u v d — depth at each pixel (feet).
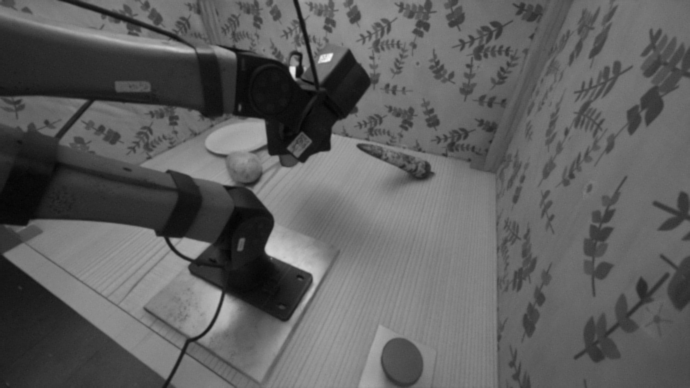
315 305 1.224
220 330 1.097
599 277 0.600
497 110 1.867
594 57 0.929
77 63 0.524
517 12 1.529
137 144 2.161
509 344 0.966
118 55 0.557
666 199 0.484
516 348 0.903
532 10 1.498
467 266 1.379
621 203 0.596
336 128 2.563
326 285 1.305
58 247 1.527
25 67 0.485
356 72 1.009
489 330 1.123
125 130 2.056
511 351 0.934
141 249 1.505
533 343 0.803
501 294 1.190
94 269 1.402
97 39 0.534
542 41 1.500
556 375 0.654
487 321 1.153
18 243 3.924
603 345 0.534
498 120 1.902
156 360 1.062
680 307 0.406
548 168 1.059
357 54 2.066
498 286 1.259
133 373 3.578
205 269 1.298
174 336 1.125
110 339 3.931
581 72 1.001
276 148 1.318
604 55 0.862
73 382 3.507
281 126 1.138
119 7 1.830
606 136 0.725
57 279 1.368
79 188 0.620
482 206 1.745
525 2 1.491
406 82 2.027
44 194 0.584
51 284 1.346
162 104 0.685
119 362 3.686
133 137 2.121
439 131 2.137
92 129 1.866
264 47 2.390
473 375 0.996
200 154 2.353
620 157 0.643
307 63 2.297
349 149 2.380
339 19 1.974
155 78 0.615
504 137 1.881
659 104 0.565
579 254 0.698
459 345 1.079
